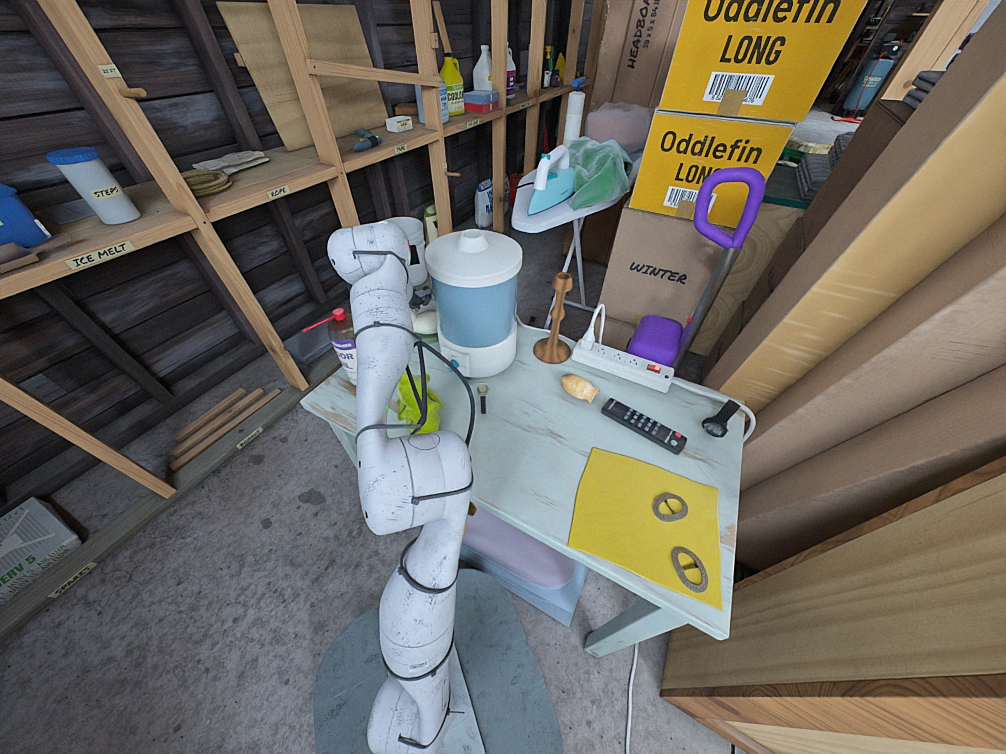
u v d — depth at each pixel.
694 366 1.855
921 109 0.437
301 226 1.919
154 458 1.450
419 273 2.333
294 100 1.509
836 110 6.622
